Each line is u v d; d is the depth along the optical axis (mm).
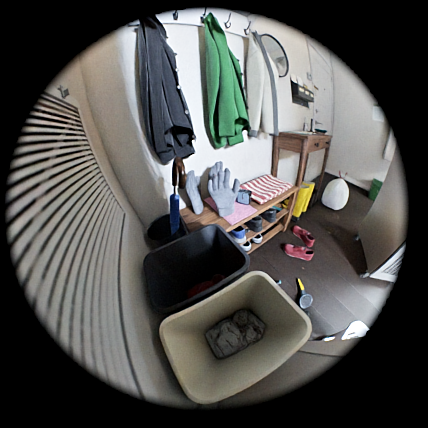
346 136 1182
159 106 338
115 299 134
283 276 728
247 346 339
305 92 673
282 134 752
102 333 72
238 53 410
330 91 913
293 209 996
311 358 141
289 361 200
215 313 352
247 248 859
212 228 489
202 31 270
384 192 365
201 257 552
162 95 332
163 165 623
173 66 284
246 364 177
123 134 453
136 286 291
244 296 397
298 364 153
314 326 395
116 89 324
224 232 440
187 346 242
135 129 468
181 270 533
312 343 207
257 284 326
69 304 58
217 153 733
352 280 482
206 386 120
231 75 370
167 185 689
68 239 99
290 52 456
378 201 433
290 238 964
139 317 211
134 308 218
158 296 320
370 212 526
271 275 760
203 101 533
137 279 320
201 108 550
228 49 310
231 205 624
